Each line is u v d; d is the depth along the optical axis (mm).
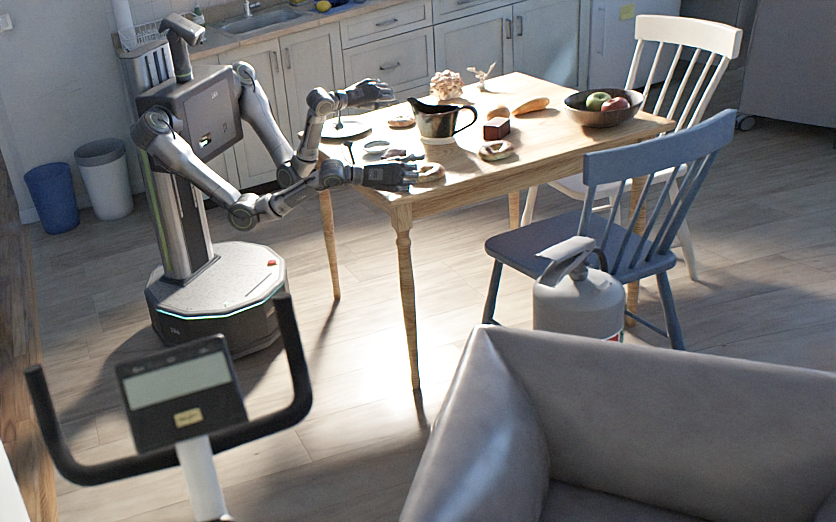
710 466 1389
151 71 2722
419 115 2521
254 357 2941
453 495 1317
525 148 2353
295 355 1228
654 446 1428
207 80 2654
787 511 1361
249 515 2266
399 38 3970
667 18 2691
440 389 2565
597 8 4105
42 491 2546
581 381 1515
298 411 1170
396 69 4041
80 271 3925
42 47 4283
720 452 1382
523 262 2335
